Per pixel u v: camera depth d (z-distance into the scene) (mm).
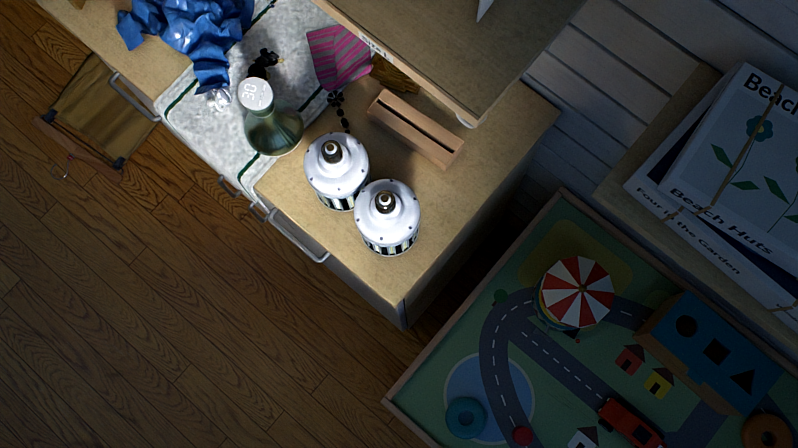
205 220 1942
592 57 972
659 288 1358
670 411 1304
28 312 1899
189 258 1919
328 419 1807
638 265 1369
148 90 1187
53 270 1924
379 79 1168
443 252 1212
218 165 1184
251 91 994
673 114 796
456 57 717
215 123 1164
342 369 1835
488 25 724
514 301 1362
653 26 845
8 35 2097
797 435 1287
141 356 1861
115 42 1210
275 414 1815
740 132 694
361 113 1163
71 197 1972
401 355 1838
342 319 1866
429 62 717
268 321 1871
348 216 1123
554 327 1315
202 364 1851
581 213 1398
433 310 1863
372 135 1154
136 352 1864
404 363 1833
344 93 1173
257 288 1893
